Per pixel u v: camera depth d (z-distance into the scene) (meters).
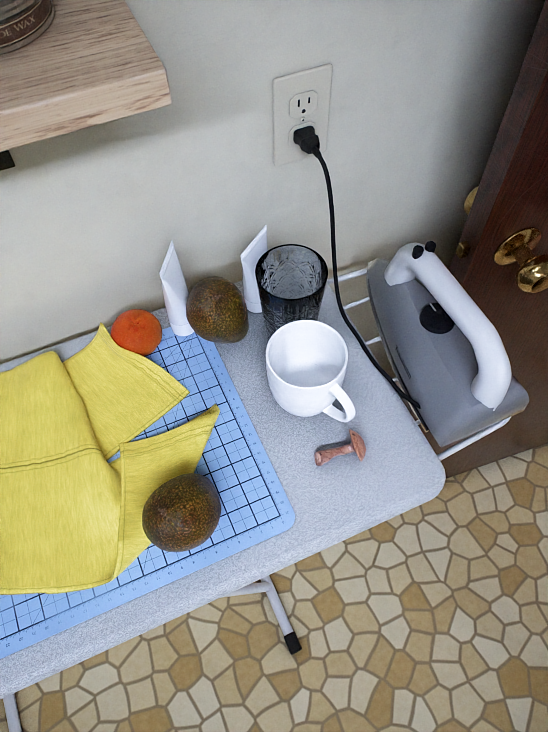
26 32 0.331
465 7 0.670
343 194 0.830
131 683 1.358
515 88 0.600
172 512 0.574
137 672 1.369
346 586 1.464
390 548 1.511
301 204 0.810
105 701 1.340
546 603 1.442
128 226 0.716
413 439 0.704
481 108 0.809
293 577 1.475
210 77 0.608
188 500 0.582
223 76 0.613
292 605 1.442
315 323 0.689
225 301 0.699
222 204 0.751
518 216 0.724
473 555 1.501
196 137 0.657
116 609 0.608
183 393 0.729
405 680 1.359
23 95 0.312
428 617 1.427
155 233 0.742
